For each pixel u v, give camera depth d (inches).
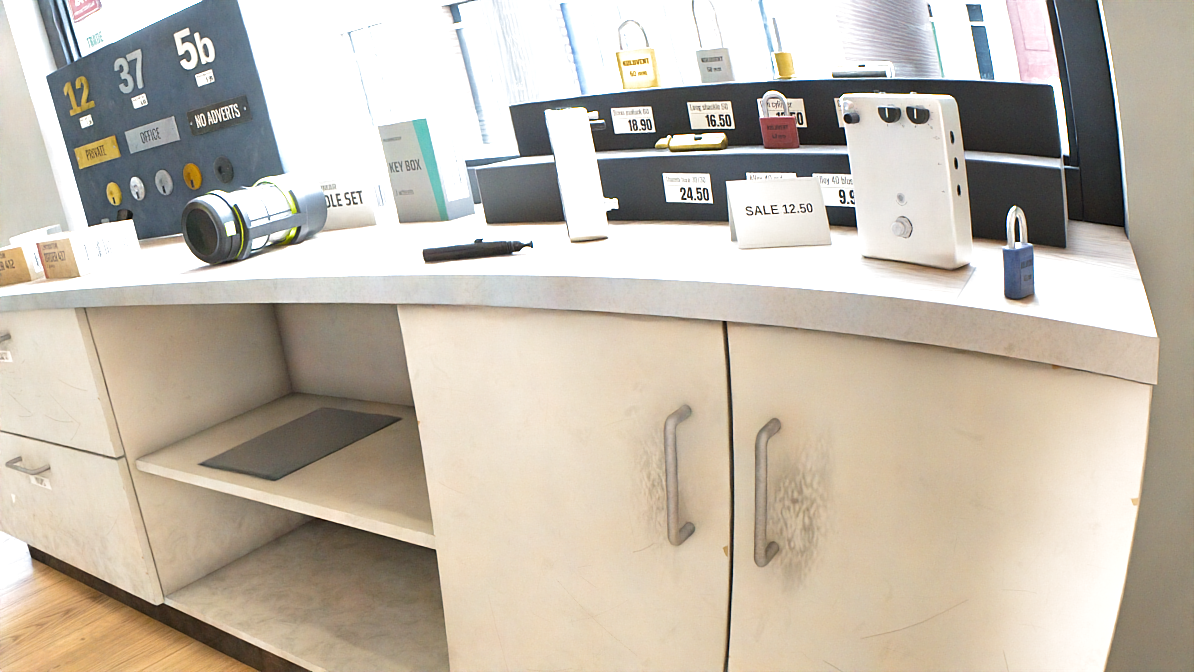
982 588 16.75
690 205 30.28
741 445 23.02
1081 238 17.24
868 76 24.02
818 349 19.57
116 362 58.03
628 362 25.65
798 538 22.19
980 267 16.99
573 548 30.64
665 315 23.24
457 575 36.70
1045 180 16.40
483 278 28.80
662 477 26.11
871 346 18.02
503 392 30.81
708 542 25.31
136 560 63.12
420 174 44.16
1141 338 10.22
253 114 58.34
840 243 22.52
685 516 25.81
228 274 42.83
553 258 28.84
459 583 36.77
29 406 68.18
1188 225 13.13
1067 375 12.80
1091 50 15.38
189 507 62.88
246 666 59.81
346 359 59.06
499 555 34.13
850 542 20.54
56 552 75.63
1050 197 16.47
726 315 21.40
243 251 46.24
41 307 58.49
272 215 46.44
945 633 18.19
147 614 70.17
